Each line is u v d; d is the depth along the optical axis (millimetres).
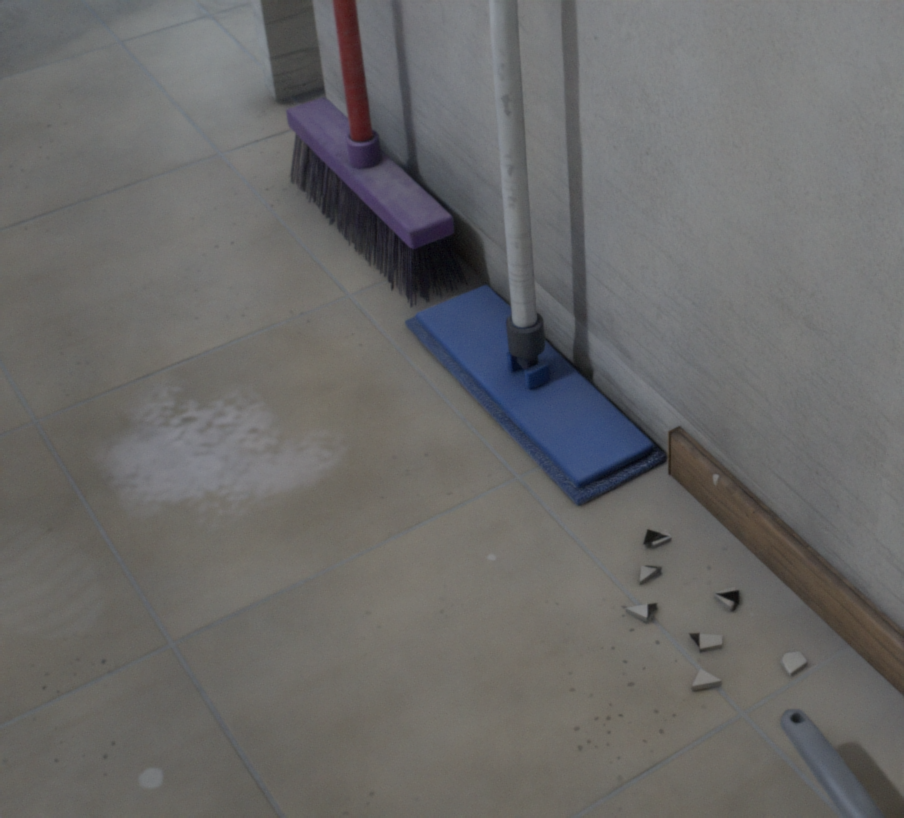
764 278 1226
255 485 1416
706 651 1296
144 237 1701
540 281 1558
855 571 1283
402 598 1322
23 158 1809
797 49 1083
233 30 2071
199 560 1340
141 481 1409
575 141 1390
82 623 1276
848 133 1073
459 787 1178
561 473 1440
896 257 1082
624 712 1243
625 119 1306
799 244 1170
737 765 1210
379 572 1343
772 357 1261
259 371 1539
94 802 1142
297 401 1508
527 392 1506
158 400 1497
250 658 1261
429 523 1393
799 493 1308
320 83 1942
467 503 1416
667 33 1206
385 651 1276
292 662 1261
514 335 1475
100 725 1198
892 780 1206
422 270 1617
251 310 1612
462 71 1523
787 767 1211
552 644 1294
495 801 1170
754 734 1234
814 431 1252
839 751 1225
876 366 1150
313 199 1774
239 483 1415
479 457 1463
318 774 1178
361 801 1162
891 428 1164
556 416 1481
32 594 1296
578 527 1400
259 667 1254
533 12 1364
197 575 1327
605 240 1415
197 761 1179
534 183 1487
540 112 1423
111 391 1503
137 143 1846
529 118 1445
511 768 1195
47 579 1311
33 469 1412
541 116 1425
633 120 1296
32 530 1353
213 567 1335
